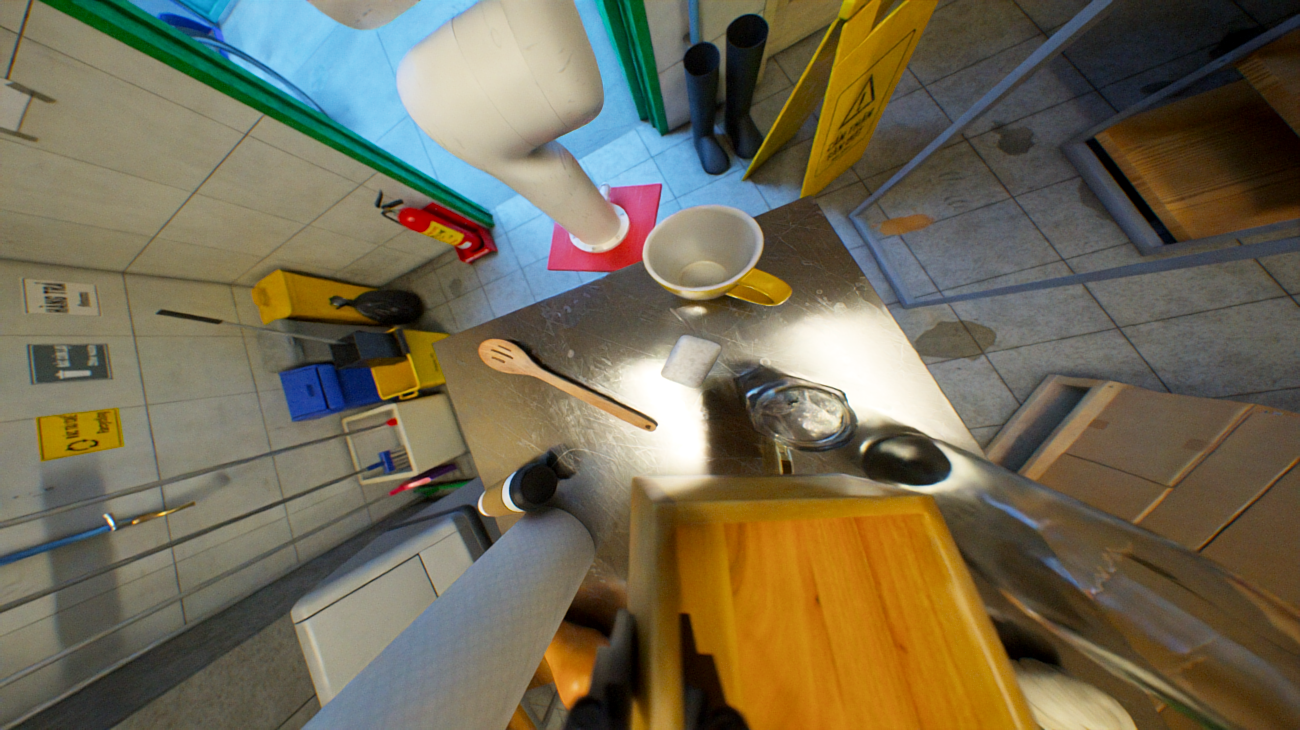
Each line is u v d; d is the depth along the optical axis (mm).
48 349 878
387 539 645
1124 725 171
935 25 828
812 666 117
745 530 139
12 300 866
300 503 1175
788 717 108
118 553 828
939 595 114
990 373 788
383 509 1399
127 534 851
